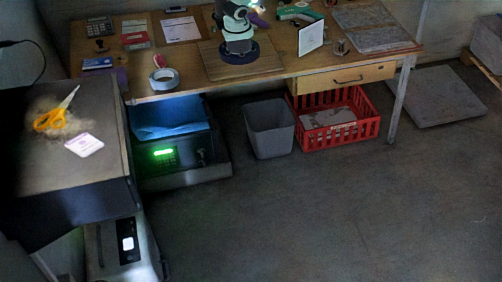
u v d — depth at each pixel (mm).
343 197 2830
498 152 3166
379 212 2769
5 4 1946
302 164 2993
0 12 1854
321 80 2559
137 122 2523
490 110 3460
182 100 2721
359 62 2509
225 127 3182
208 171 2790
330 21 2757
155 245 2386
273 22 2715
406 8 3368
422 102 3369
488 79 3717
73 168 1375
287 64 2449
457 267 2545
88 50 2435
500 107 3490
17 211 1326
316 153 3066
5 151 1404
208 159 2742
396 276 2487
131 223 2113
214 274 2435
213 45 2501
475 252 2616
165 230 2600
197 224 2639
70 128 1485
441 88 3492
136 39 2435
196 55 2458
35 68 2173
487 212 2813
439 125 3317
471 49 3744
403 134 3234
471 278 2504
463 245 2644
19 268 1425
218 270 2452
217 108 3308
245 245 2565
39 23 2466
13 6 2057
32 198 1311
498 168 3065
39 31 2423
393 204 2815
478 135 3269
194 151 2660
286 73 2397
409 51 2592
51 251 1761
